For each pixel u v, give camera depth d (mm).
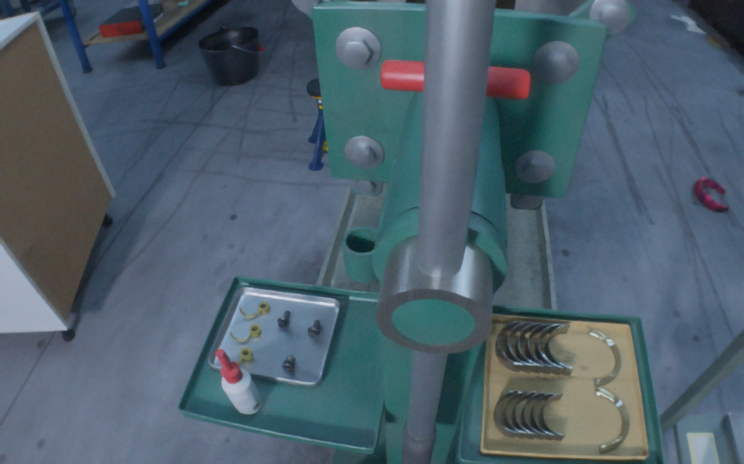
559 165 396
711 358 1150
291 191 1734
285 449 1054
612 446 477
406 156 292
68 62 2875
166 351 1253
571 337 592
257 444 1063
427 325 236
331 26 343
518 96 218
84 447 1031
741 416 720
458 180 178
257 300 657
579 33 312
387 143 412
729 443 691
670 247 1466
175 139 2029
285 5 3282
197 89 2369
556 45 320
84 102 2385
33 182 1111
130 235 1595
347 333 618
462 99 153
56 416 1088
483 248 241
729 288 1322
